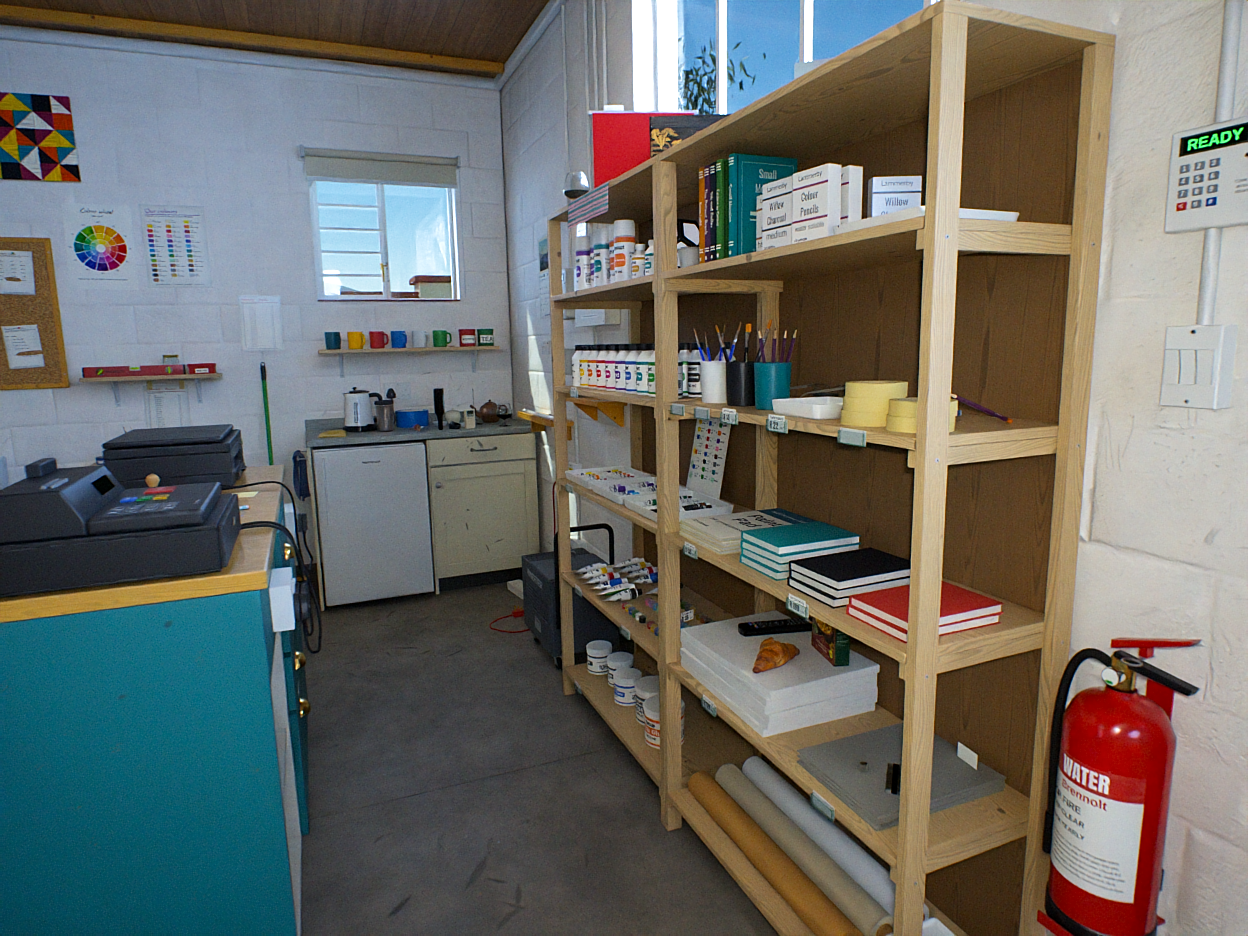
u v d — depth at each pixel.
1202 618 1.092
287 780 1.903
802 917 1.555
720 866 1.929
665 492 1.923
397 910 1.797
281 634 1.859
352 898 1.841
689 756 2.231
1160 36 1.077
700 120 1.944
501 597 4.042
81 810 1.302
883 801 1.330
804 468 1.932
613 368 2.343
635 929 1.726
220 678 1.361
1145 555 1.166
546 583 3.062
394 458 3.856
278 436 4.187
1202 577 1.091
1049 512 1.291
